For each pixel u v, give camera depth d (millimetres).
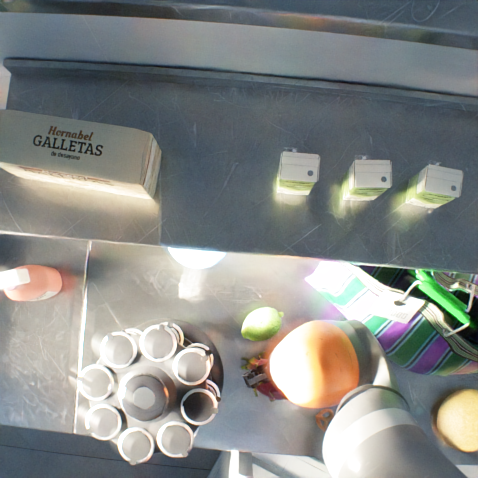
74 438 2331
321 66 972
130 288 1496
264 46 914
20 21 879
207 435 1474
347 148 1050
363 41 861
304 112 1054
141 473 2322
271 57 955
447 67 917
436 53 872
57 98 1057
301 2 781
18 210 1046
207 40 910
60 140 916
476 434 1403
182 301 1494
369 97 1039
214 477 2117
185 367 1178
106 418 1172
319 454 1470
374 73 977
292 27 818
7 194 1047
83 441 2330
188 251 1283
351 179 952
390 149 1050
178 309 1493
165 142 1052
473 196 1044
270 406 1478
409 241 1040
